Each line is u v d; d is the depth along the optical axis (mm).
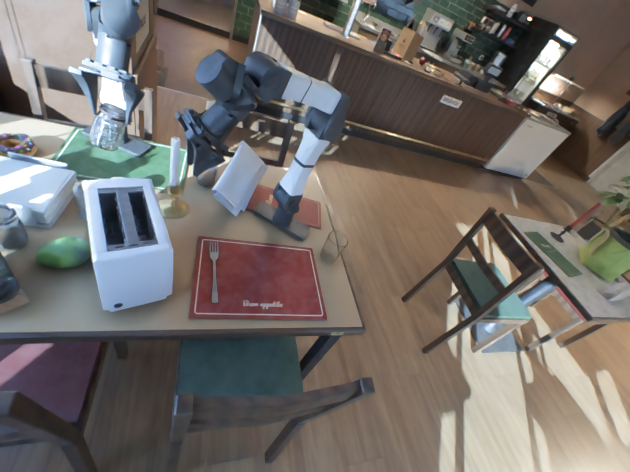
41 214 707
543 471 1551
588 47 5992
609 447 1808
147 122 1167
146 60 1571
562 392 1983
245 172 996
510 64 5614
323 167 2911
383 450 1348
